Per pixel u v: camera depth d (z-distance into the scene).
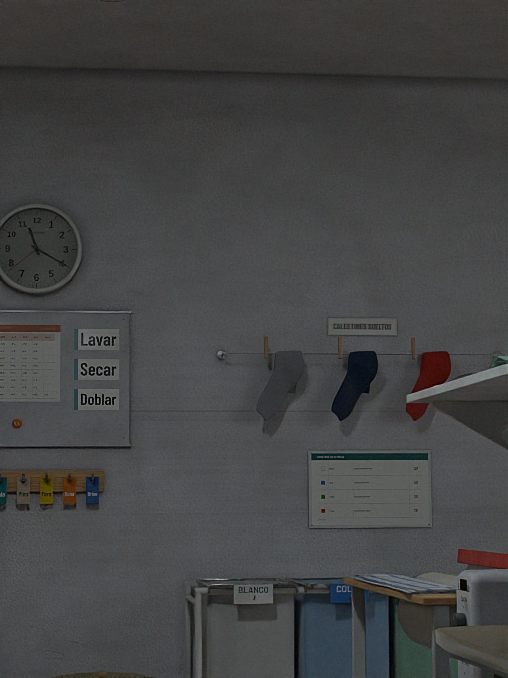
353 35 5.211
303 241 5.631
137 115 5.605
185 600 5.414
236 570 5.496
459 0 4.854
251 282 5.596
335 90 5.696
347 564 5.542
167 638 5.448
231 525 5.509
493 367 3.310
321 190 5.656
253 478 5.533
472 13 4.984
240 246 5.604
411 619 3.750
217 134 5.632
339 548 5.544
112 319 5.516
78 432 5.467
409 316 5.650
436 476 5.607
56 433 5.458
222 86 5.650
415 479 5.592
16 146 5.546
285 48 5.356
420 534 5.581
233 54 5.424
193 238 5.587
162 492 5.492
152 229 5.574
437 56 5.462
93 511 5.459
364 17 5.019
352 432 5.587
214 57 5.459
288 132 5.662
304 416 5.573
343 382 5.506
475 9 4.943
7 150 5.541
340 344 5.527
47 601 5.413
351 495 5.561
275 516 5.529
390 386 5.618
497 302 5.691
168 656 5.442
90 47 5.331
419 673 5.123
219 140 5.631
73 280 5.525
